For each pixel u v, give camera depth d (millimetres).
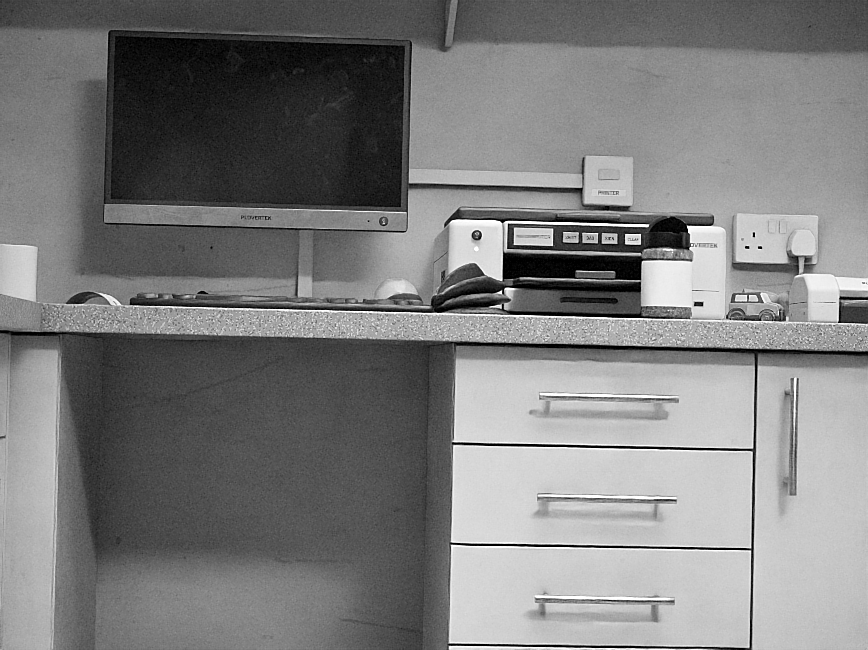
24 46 3344
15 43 3343
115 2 3356
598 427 2807
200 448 3348
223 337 2885
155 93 3197
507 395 2800
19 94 3342
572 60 3404
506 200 3391
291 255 3365
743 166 3419
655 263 2830
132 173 3191
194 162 3198
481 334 2759
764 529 2819
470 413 2796
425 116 3385
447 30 3328
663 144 3411
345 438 3365
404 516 3368
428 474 3318
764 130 3422
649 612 2806
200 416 3350
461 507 2792
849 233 3428
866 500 2829
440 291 2865
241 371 3356
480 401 2797
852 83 3434
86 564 3169
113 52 3194
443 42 3390
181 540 3343
